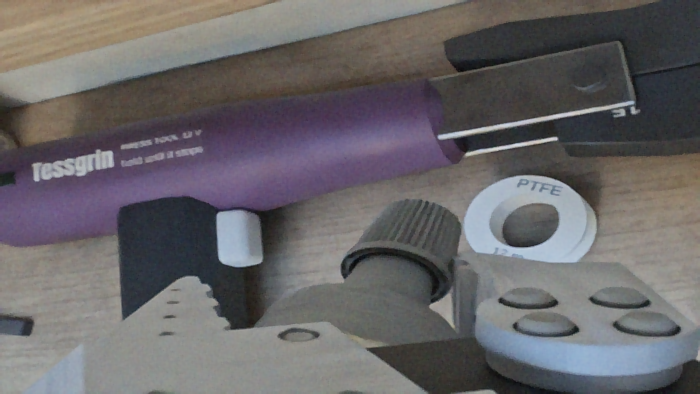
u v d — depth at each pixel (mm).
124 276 385
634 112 333
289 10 424
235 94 461
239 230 384
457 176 390
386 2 418
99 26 252
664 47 337
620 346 86
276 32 447
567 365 87
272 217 426
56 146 412
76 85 508
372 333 135
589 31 350
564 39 353
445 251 170
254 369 88
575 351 86
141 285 378
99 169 391
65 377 90
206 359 91
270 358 91
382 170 369
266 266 419
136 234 387
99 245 470
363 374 86
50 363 459
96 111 503
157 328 122
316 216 415
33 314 475
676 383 92
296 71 448
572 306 99
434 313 146
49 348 462
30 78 496
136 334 119
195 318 127
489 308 98
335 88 434
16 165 412
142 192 389
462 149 369
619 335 89
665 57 336
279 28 443
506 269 116
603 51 338
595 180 362
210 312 131
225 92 465
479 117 349
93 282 463
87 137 409
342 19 435
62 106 516
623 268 116
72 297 466
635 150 341
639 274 342
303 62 448
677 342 88
